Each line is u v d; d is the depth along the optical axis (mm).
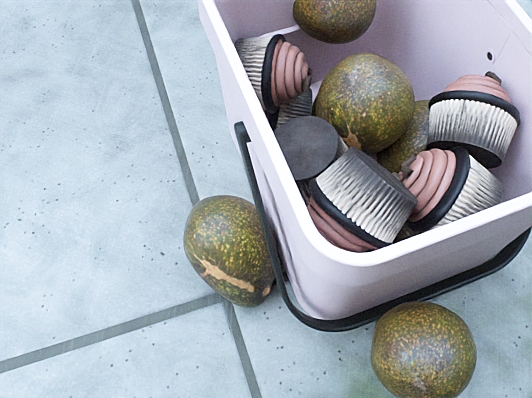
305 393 404
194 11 595
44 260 461
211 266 390
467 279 406
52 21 597
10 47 580
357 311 406
